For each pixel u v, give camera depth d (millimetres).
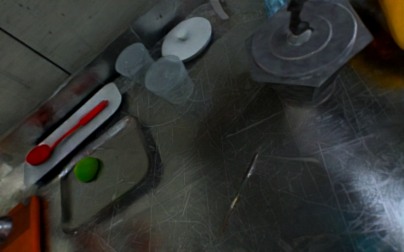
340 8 226
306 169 261
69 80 474
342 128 263
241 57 381
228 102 352
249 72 360
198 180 316
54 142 518
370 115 256
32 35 425
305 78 216
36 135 519
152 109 423
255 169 287
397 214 211
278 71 226
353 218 223
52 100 483
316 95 273
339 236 222
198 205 300
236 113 337
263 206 264
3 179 549
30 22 412
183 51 440
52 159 492
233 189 288
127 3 467
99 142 435
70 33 452
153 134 393
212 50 421
